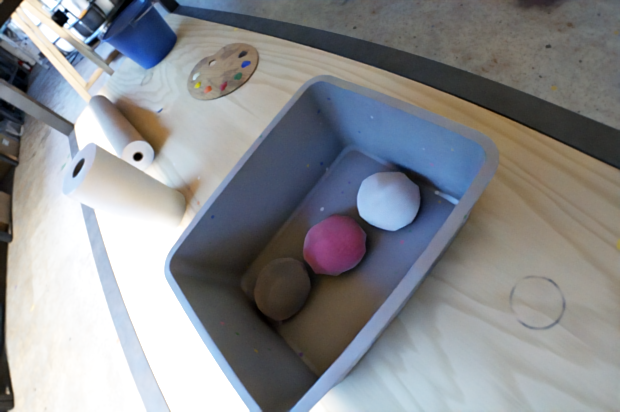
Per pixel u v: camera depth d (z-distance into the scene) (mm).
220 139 705
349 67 613
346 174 505
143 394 509
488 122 431
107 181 500
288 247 498
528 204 361
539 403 271
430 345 350
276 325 449
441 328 353
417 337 361
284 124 423
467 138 285
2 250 1773
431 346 349
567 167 353
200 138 745
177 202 643
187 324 530
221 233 442
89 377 871
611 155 330
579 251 311
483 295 346
